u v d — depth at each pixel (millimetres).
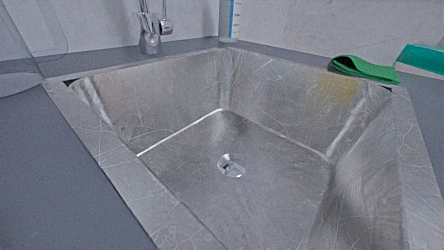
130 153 116
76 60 277
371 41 783
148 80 291
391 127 169
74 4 295
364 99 277
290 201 269
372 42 783
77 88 207
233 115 470
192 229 79
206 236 77
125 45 383
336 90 301
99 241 75
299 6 907
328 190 269
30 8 261
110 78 244
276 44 1008
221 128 417
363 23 776
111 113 263
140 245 75
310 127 356
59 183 97
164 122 353
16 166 104
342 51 867
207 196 268
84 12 309
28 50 276
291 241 223
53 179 98
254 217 246
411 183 109
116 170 104
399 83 269
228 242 218
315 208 262
